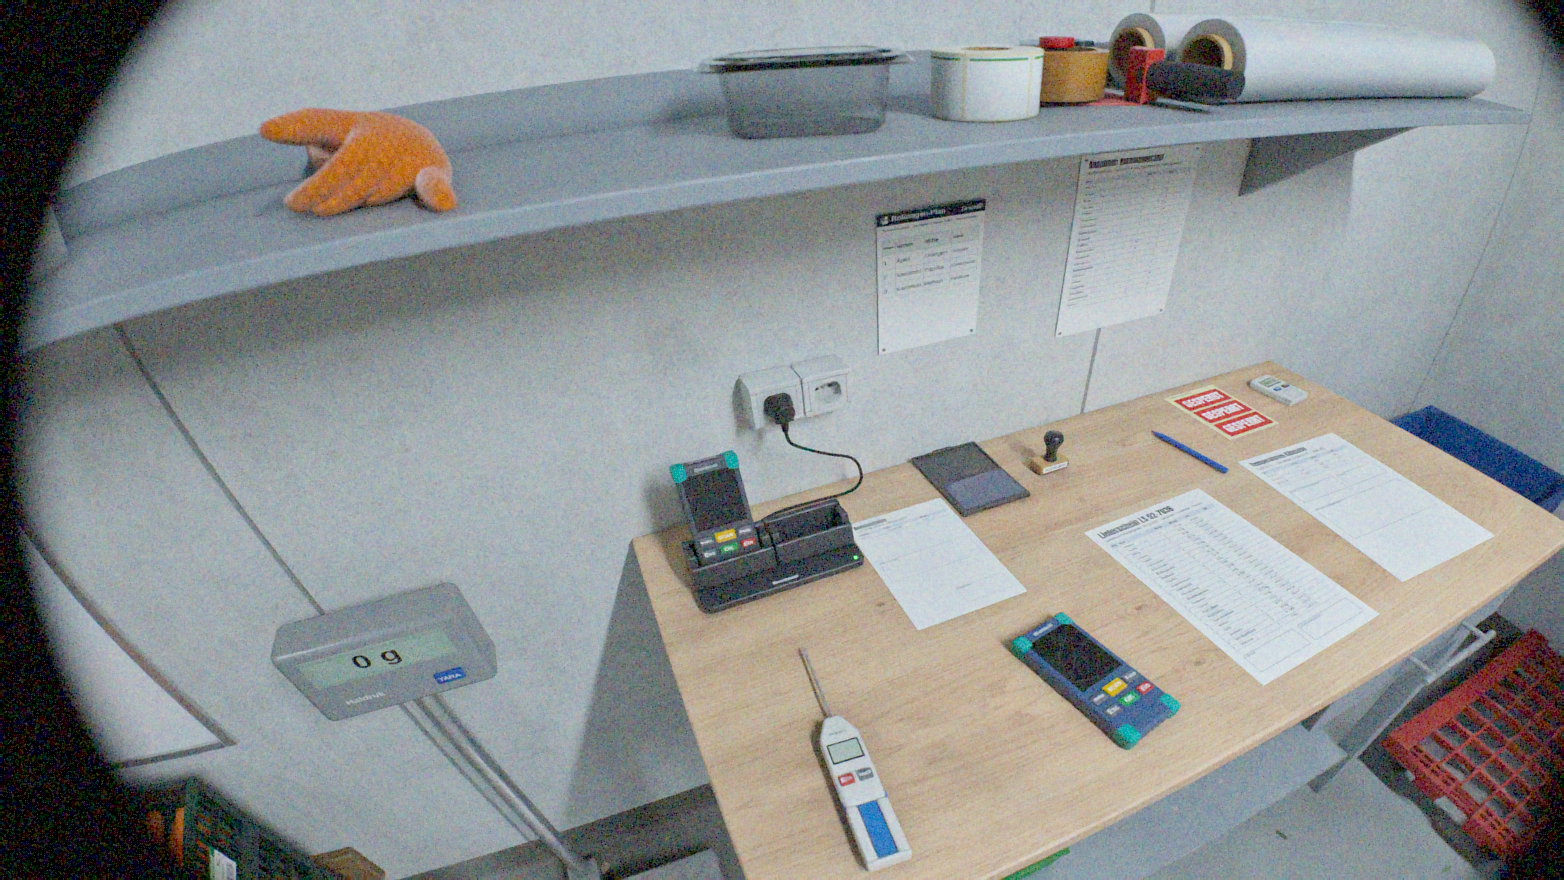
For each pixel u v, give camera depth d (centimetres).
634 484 92.6
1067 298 102.9
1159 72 64.0
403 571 86.2
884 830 60.3
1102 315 107.8
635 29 62.4
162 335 60.1
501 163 54.7
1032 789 64.7
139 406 62.4
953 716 72.0
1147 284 107.7
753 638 81.8
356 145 42.3
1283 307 126.0
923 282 91.3
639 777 133.6
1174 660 76.4
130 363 59.9
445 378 74.5
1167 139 58.7
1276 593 83.6
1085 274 101.5
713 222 76.3
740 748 69.8
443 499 82.8
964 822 62.3
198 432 66.5
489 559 90.4
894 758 68.3
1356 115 66.0
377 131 43.6
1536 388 147.5
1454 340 163.3
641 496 94.1
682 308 80.8
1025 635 78.1
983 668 77.0
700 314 82.1
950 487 102.6
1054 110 64.7
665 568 92.0
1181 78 62.7
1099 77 65.1
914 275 90.1
